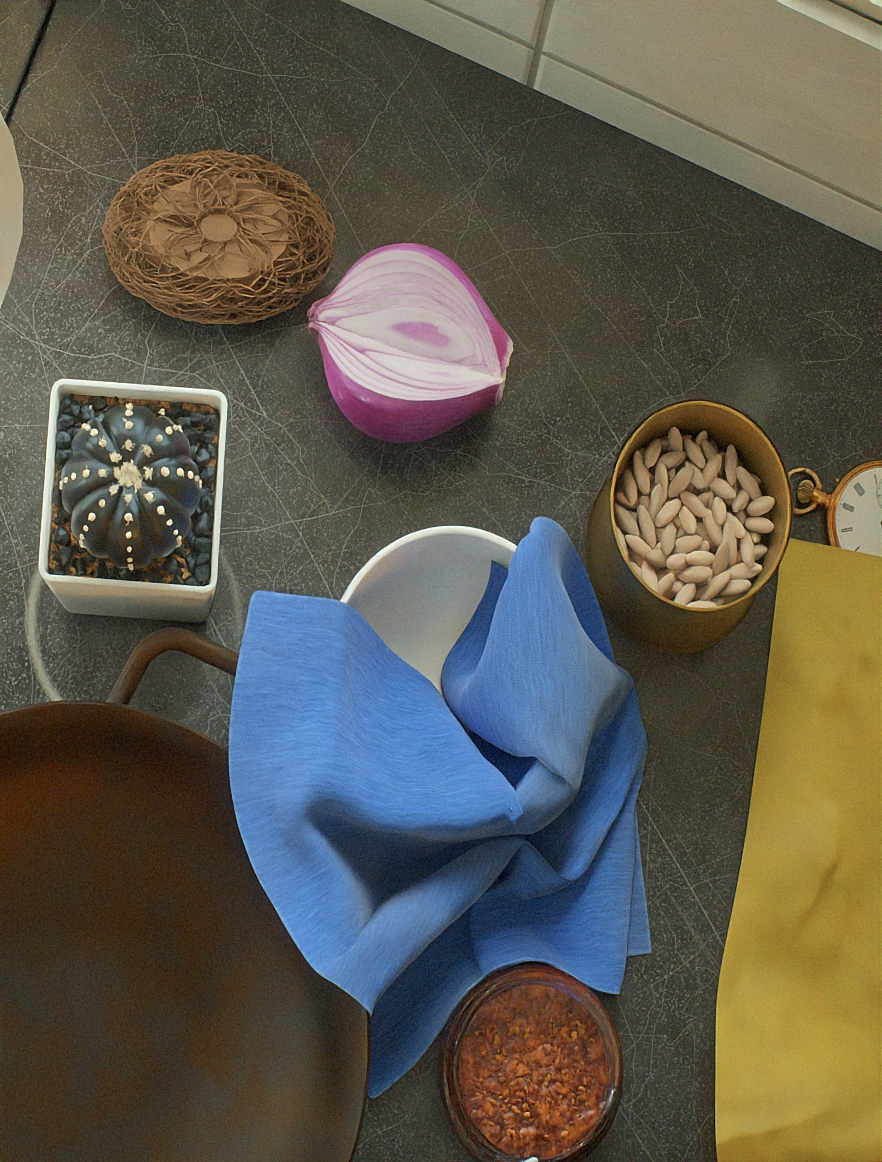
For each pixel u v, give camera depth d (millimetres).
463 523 1260
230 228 1253
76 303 1277
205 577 1179
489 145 1293
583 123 1296
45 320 1275
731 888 1232
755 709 1247
